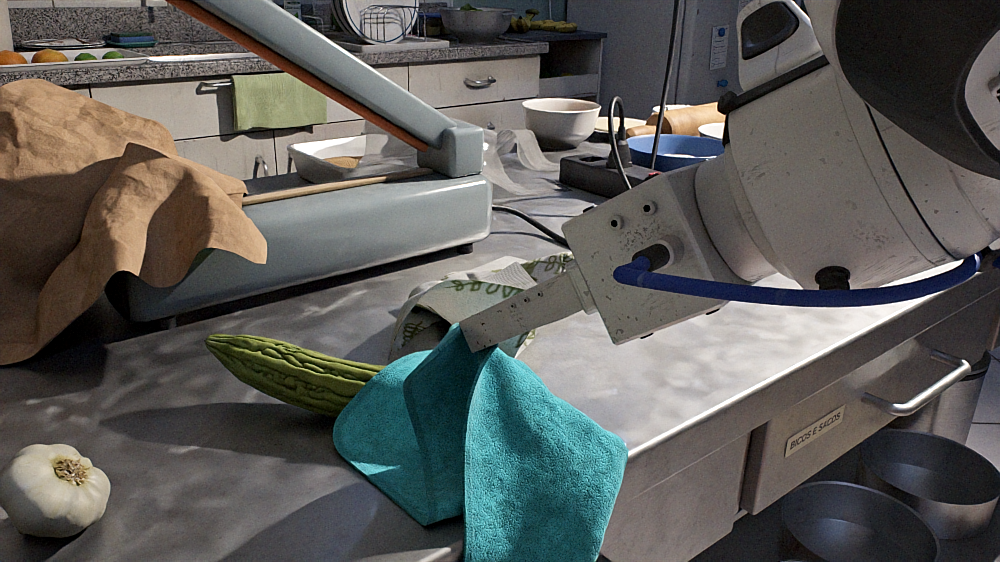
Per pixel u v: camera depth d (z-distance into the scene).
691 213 0.300
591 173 0.953
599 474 0.411
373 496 0.410
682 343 0.585
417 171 0.727
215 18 0.570
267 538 0.378
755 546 1.302
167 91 1.859
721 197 0.298
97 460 0.433
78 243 0.593
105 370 0.527
